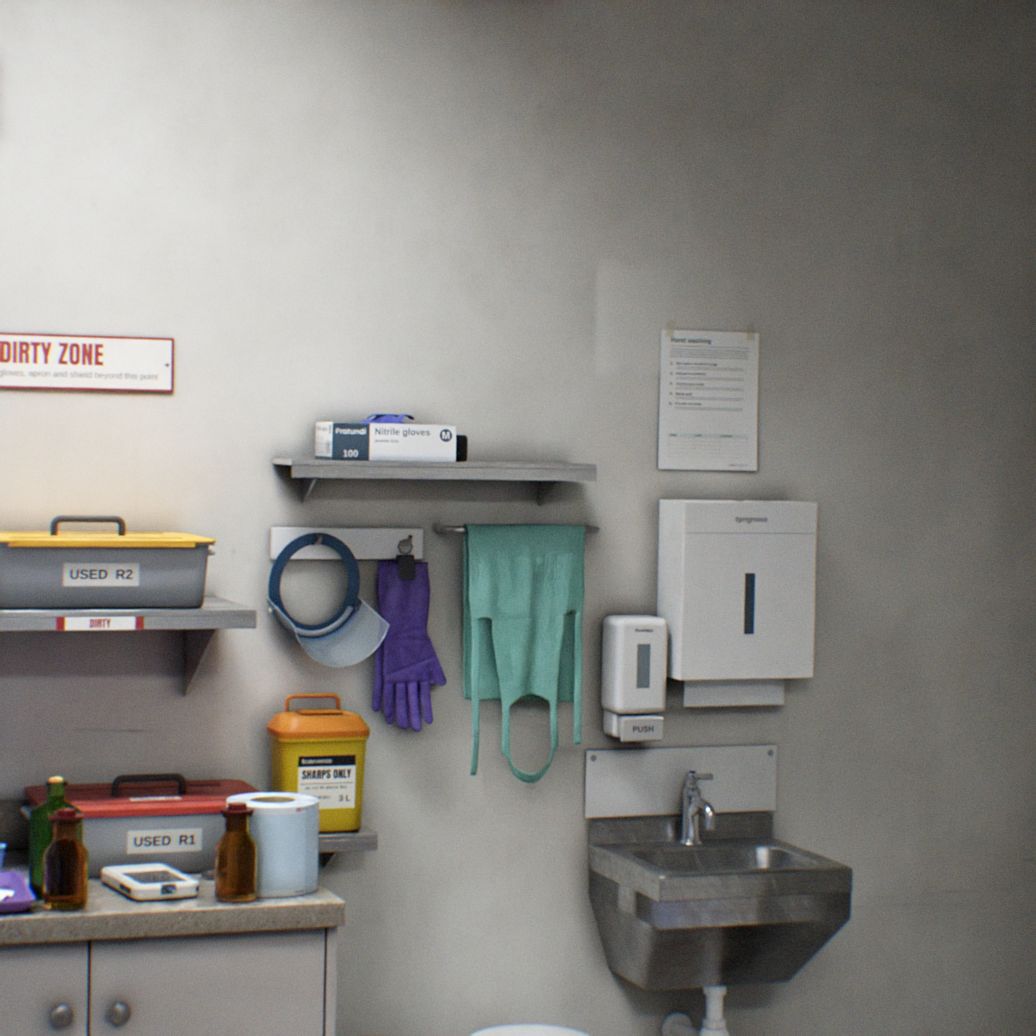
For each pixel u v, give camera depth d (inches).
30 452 171.45
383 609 179.10
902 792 197.07
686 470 189.20
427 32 180.39
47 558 160.67
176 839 163.39
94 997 151.52
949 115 196.03
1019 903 201.36
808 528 187.63
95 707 173.80
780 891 177.63
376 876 181.70
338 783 174.56
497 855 185.02
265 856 156.20
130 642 174.49
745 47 189.48
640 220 186.99
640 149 186.75
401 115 179.96
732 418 190.27
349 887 181.00
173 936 153.12
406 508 181.34
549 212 184.35
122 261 173.17
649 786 188.95
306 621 179.00
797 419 192.38
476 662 180.03
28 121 170.46
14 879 157.84
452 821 183.63
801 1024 194.72
